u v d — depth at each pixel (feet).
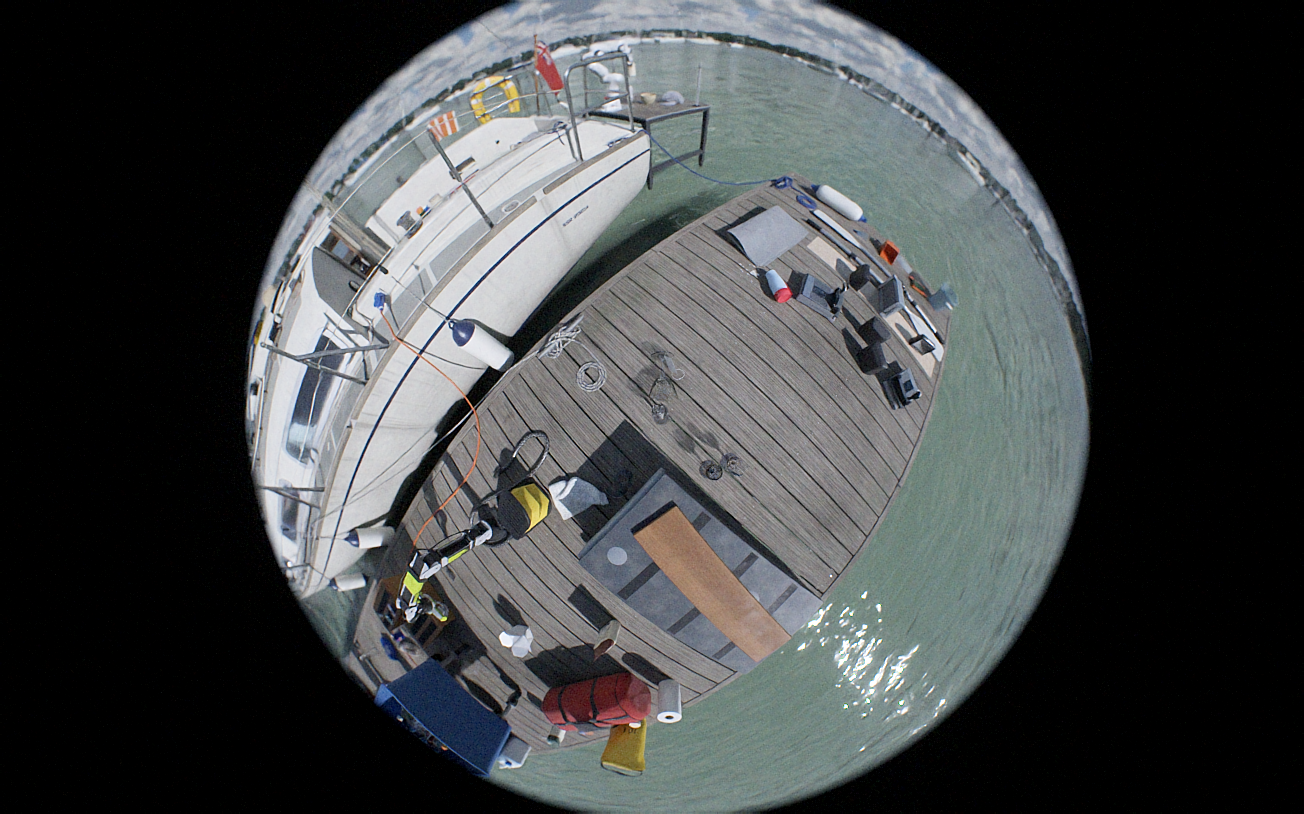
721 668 2.522
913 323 3.865
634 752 1.300
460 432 3.338
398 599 1.197
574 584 2.885
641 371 3.576
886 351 3.720
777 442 3.391
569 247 4.502
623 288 3.887
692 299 3.866
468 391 4.683
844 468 3.266
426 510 2.997
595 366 3.553
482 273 3.010
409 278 2.524
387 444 2.758
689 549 2.353
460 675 2.055
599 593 2.864
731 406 3.474
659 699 2.043
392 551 2.690
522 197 2.977
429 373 3.106
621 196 4.677
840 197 4.187
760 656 1.981
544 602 2.781
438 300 2.561
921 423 3.412
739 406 3.535
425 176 3.362
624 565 2.356
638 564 2.361
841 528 3.055
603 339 3.684
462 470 3.202
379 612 1.470
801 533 3.065
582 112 2.325
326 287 1.303
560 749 1.607
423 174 3.257
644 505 2.512
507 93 3.114
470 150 3.856
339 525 1.800
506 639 2.272
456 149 3.472
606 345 3.663
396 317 2.366
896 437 3.360
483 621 2.577
